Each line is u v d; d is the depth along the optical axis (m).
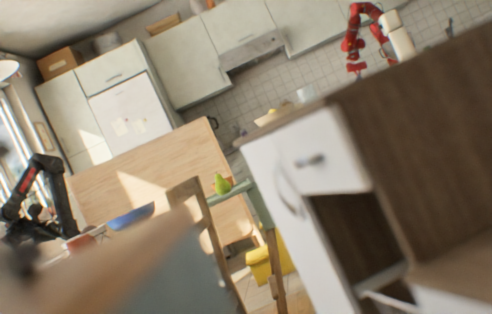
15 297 0.413
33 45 5.678
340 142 0.905
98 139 5.669
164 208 4.504
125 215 2.830
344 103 0.892
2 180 4.606
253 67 6.129
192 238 0.596
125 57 5.642
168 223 0.536
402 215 0.896
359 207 1.240
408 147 0.907
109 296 0.346
